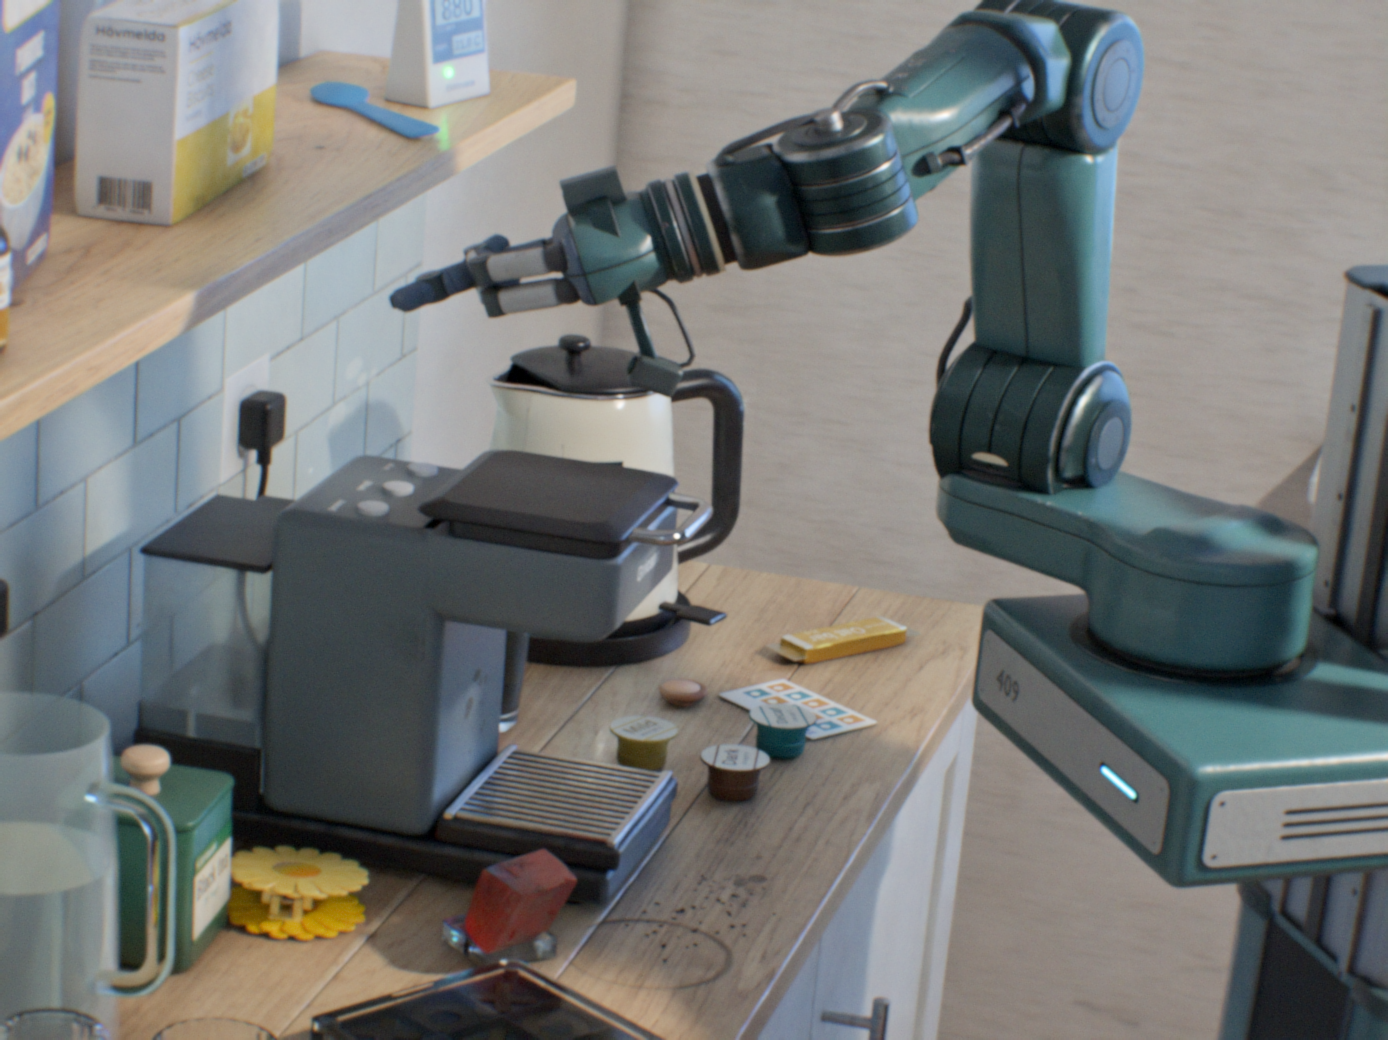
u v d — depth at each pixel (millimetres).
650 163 3397
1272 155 3243
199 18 2039
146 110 2029
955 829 2864
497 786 2298
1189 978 3521
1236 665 2065
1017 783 3502
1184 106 3249
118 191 2049
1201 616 2054
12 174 1855
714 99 3361
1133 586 2069
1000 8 2060
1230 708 2026
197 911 2103
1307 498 3337
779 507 3474
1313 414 3310
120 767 2141
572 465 2275
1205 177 3265
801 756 2516
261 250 2014
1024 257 2113
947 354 2197
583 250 1868
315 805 2262
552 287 1881
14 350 1788
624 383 2621
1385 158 3217
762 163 1879
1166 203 3282
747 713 2587
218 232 2047
